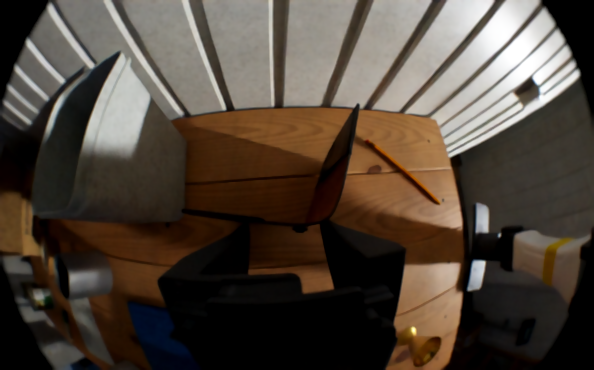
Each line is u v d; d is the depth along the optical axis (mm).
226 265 84
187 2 97
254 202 247
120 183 104
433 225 262
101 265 169
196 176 248
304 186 258
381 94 268
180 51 149
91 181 69
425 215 265
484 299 858
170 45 136
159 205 165
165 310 183
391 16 125
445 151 304
